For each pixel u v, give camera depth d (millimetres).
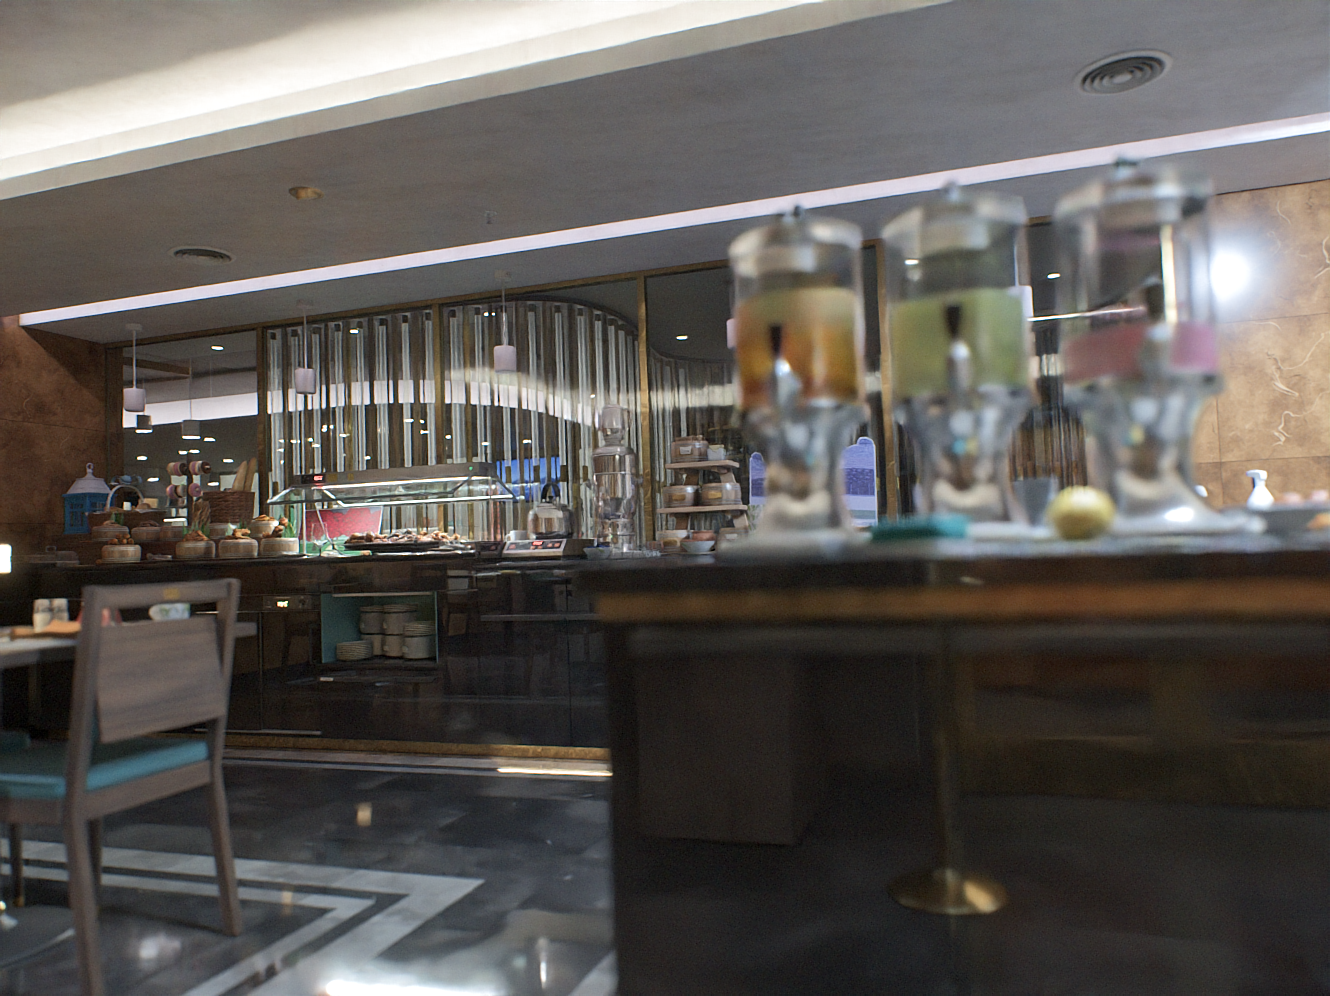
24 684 5191
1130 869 959
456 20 3122
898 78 3123
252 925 2432
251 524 5177
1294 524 1536
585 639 4215
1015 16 2777
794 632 1049
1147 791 957
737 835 1090
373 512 5397
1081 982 970
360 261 4827
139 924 2467
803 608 1074
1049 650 963
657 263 4939
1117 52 3005
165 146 3593
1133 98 3327
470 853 2959
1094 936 968
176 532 5363
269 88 3524
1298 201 4111
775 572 1061
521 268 4941
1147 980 951
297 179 3768
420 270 4913
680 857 1110
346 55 3314
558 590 4266
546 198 4064
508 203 4106
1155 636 933
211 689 2352
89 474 5959
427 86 3230
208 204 3995
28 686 5212
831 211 4261
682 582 1096
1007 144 3677
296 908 2541
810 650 1041
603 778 3880
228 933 2364
